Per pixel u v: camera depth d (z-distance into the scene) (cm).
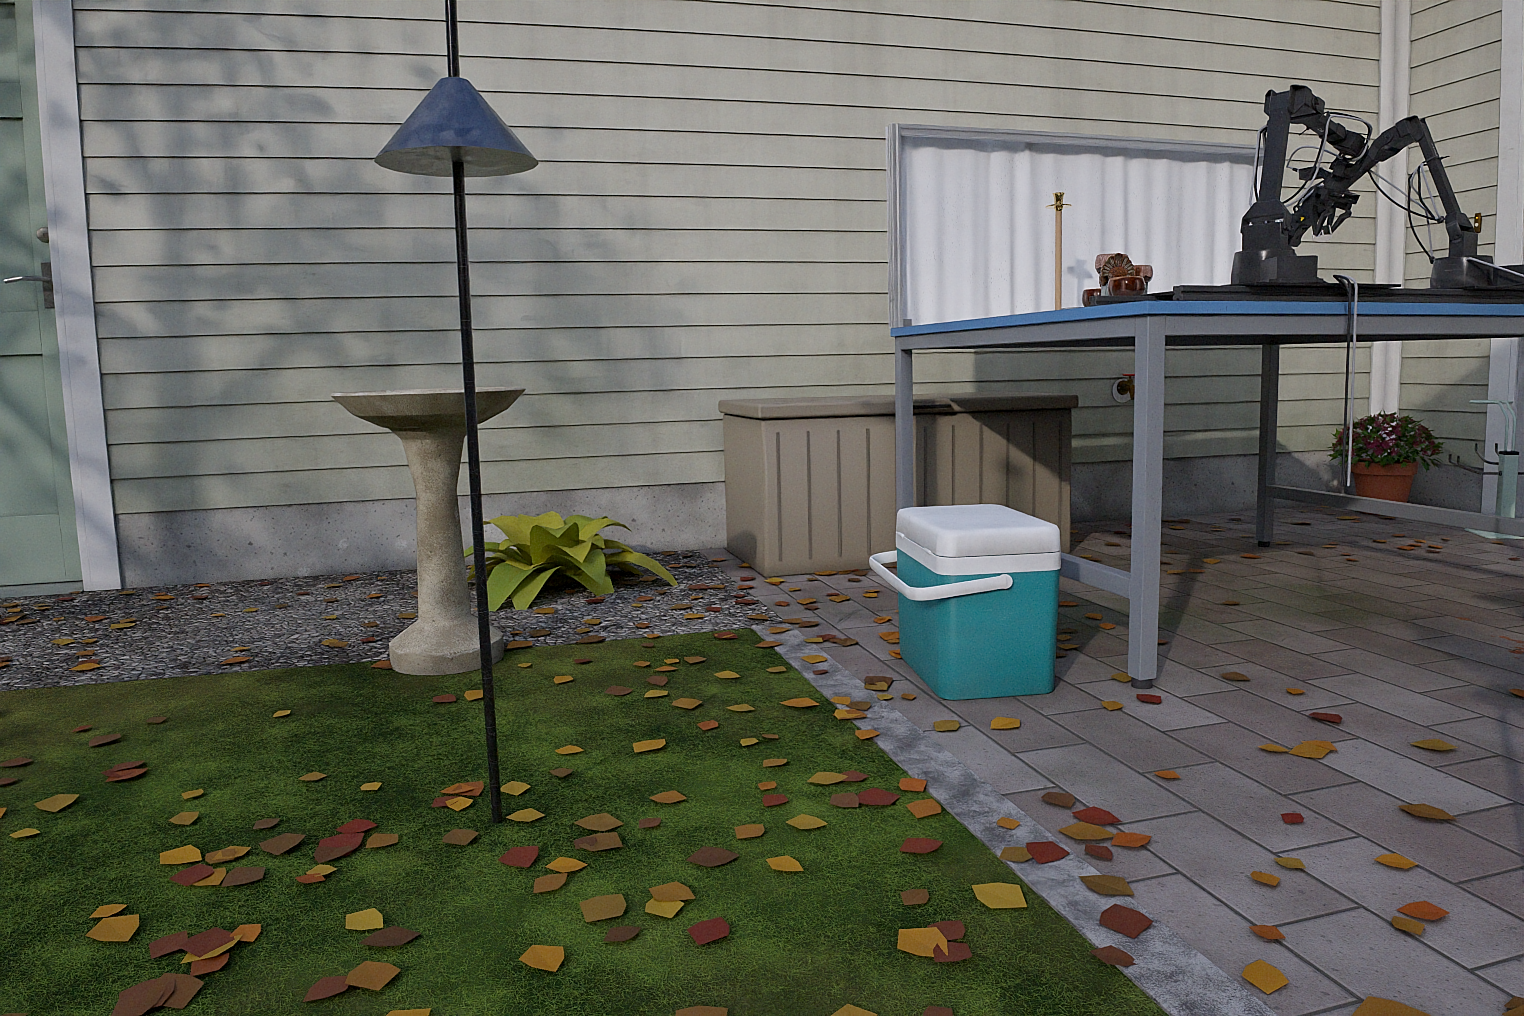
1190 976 107.9
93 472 324.5
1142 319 197.6
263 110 326.0
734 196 369.6
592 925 122.9
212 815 155.4
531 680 223.5
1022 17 390.5
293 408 339.7
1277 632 245.4
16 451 333.9
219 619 285.9
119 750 183.6
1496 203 397.4
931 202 314.5
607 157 356.4
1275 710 190.8
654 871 136.2
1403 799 149.8
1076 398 347.0
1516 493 400.9
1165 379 426.5
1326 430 451.8
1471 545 349.5
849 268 384.7
